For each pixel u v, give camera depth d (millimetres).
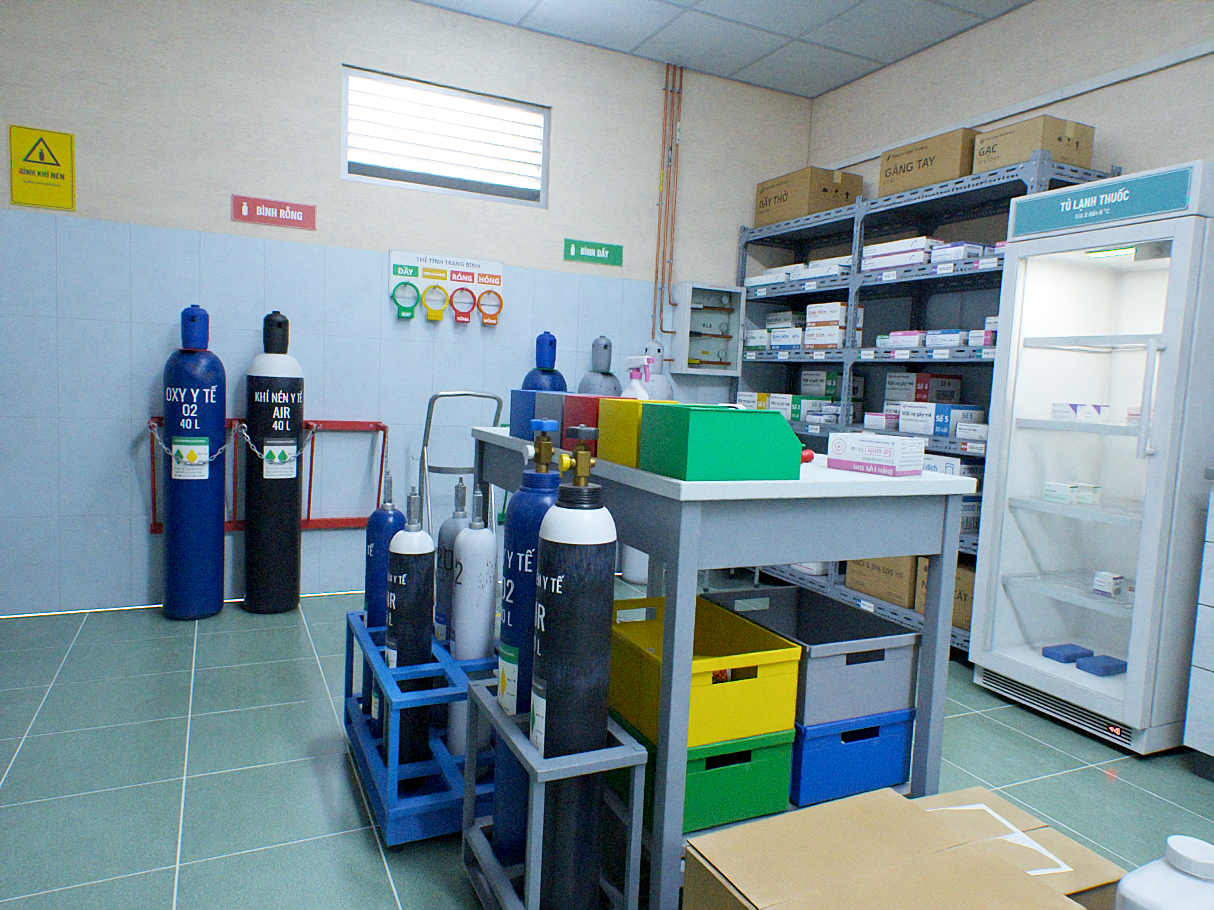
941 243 3426
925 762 1691
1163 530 2365
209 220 3449
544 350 3938
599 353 4071
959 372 3765
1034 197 2727
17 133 3142
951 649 3432
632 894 1450
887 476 1611
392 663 1959
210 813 1926
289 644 3097
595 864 1466
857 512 1550
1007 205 3519
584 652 1401
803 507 1492
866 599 3642
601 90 4151
